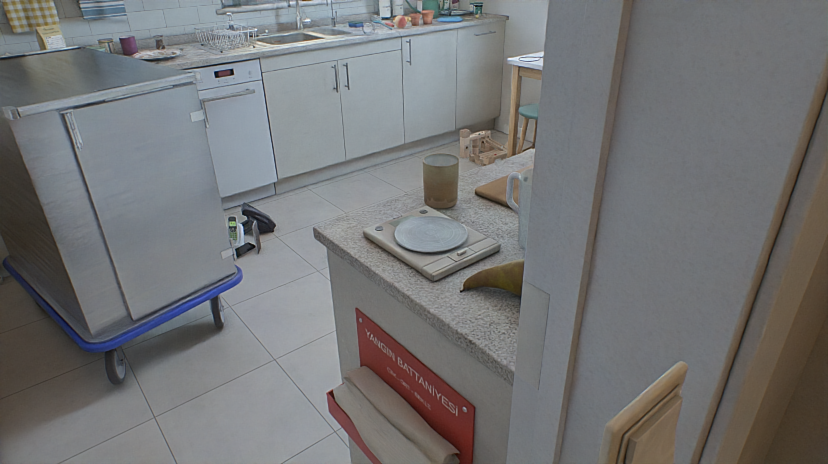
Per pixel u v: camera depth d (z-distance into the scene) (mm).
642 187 423
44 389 1982
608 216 457
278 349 2145
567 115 457
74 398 1939
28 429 1819
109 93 1616
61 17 2854
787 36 317
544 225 518
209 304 2227
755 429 621
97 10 2881
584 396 549
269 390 1950
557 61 448
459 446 946
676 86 377
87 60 2097
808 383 681
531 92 4098
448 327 838
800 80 319
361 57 3409
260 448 1728
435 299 894
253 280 2587
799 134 328
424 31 3604
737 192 367
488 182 1313
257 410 1868
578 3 416
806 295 522
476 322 838
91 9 2865
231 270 2195
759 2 323
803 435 707
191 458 1700
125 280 1863
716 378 424
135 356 2129
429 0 3916
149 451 1728
